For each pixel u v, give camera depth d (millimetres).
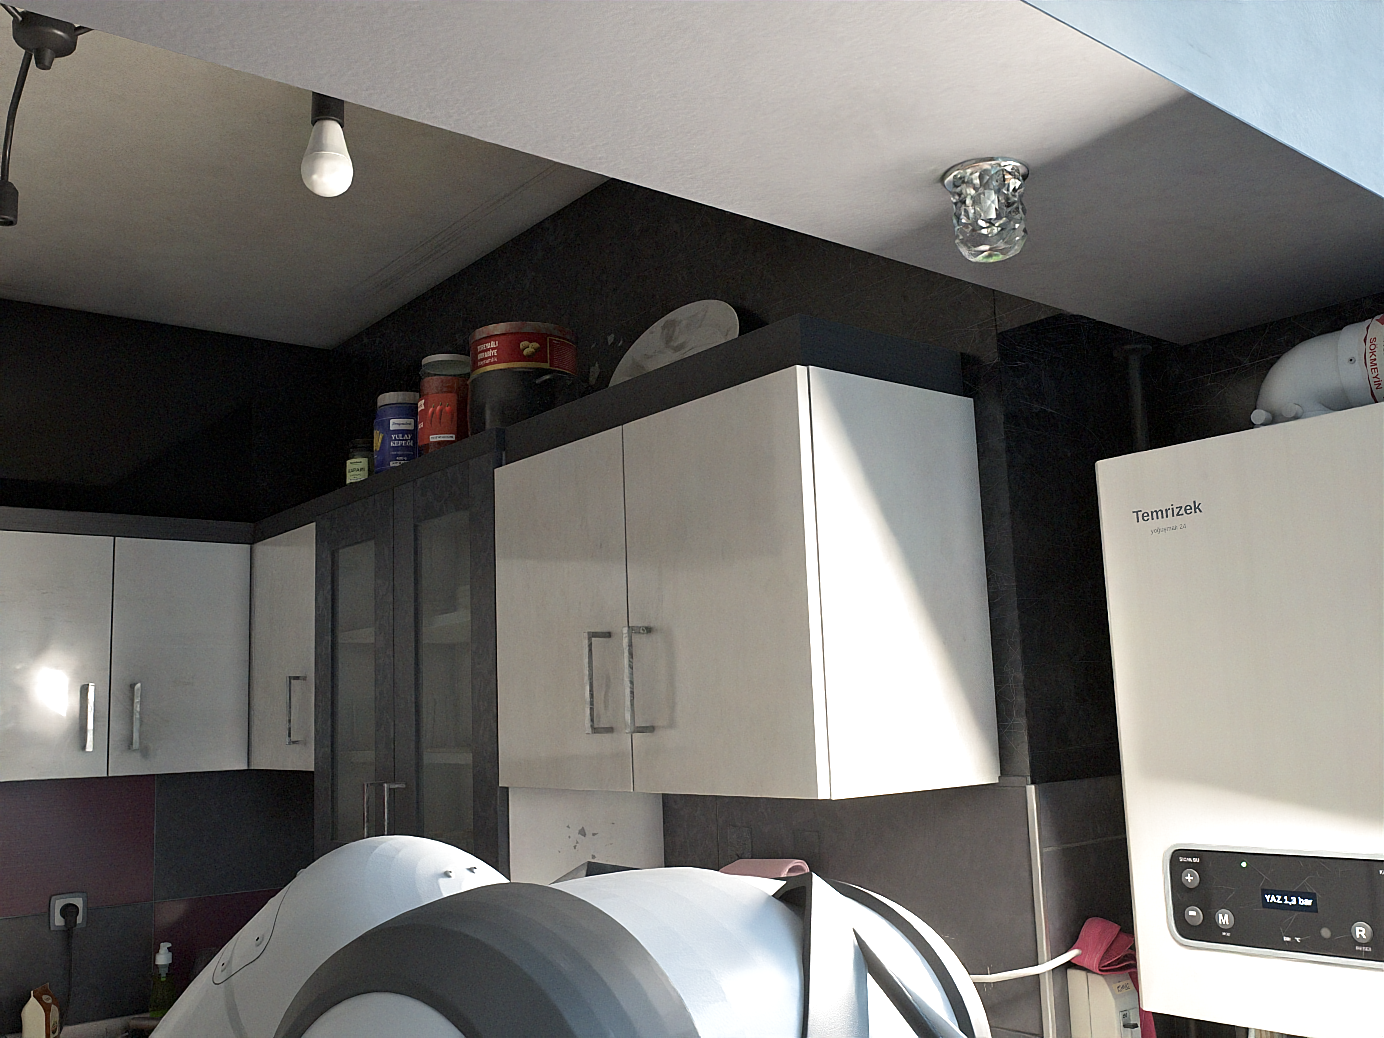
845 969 285
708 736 1560
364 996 236
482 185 2413
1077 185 1193
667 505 1657
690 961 255
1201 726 1371
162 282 2860
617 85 973
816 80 976
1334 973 1241
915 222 1271
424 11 860
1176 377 1754
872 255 1847
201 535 2813
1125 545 1459
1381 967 1206
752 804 1963
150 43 884
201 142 2187
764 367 1557
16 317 2924
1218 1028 1635
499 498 2003
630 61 937
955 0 871
